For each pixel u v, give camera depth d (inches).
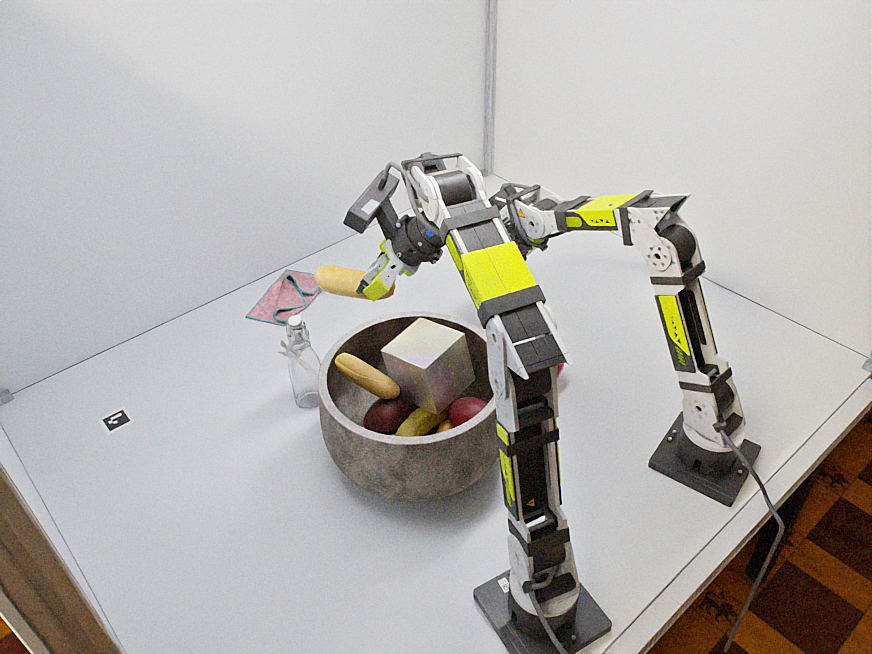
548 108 69.17
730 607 71.72
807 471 48.52
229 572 42.91
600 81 63.14
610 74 62.02
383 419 47.65
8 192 48.17
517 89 71.19
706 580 42.76
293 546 44.13
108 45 48.00
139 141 52.38
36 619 11.35
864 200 50.55
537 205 48.30
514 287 32.38
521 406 35.05
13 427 52.40
